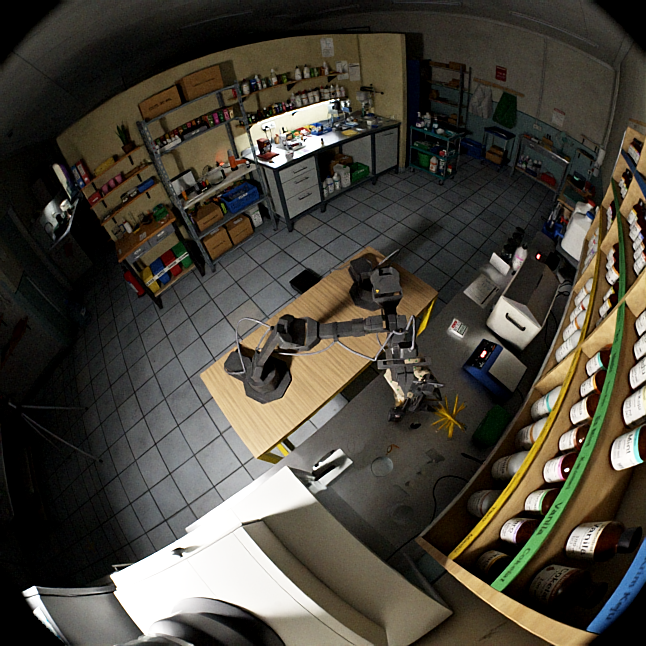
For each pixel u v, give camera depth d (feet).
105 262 11.298
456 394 3.279
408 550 2.261
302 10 8.379
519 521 0.873
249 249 9.759
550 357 2.288
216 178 7.672
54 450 5.647
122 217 6.893
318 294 4.452
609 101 3.973
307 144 8.579
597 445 0.641
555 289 3.116
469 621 0.611
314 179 9.128
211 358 7.390
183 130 6.229
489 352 3.289
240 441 6.029
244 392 3.651
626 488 0.451
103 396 6.923
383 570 1.021
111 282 10.170
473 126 12.645
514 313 3.116
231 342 7.618
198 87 4.969
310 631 0.630
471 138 13.431
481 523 1.048
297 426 3.399
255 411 3.486
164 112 4.876
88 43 1.941
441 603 0.840
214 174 8.093
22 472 4.211
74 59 2.217
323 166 10.529
